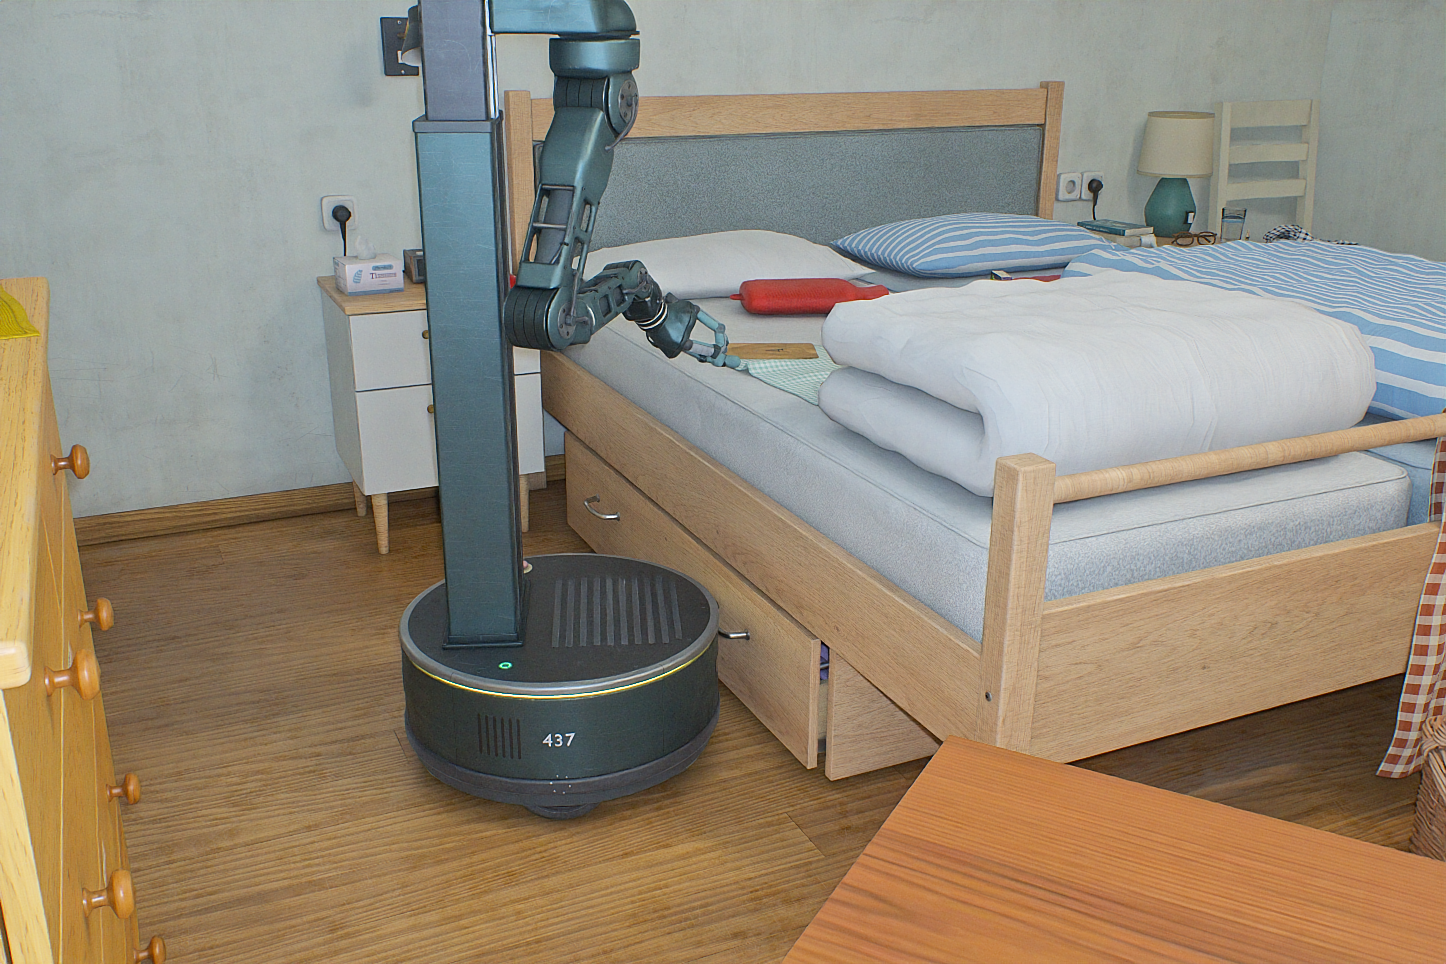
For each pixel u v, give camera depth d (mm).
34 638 844
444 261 1919
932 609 1839
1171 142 3900
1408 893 969
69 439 3088
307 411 3299
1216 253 2809
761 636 2289
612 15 1887
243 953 1801
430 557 3108
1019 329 1861
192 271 3090
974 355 1781
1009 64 3851
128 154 2963
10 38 2806
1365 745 2334
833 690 2136
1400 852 1016
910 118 3700
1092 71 3980
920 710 1846
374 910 1887
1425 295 2419
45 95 2863
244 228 3110
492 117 1923
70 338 3025
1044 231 3539
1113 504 1848
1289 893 968
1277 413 1886
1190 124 3877
